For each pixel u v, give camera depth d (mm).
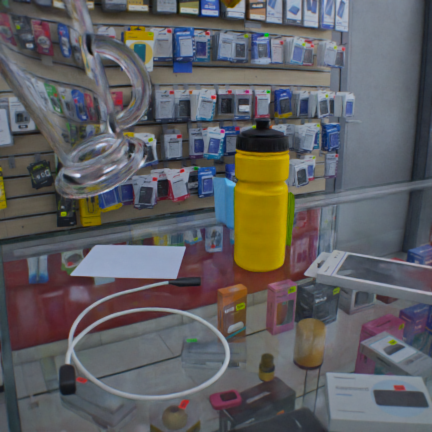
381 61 2600
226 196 753
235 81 2010
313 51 2055
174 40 1690
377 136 2750
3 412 1557
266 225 558
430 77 2758
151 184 1735
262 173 537
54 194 1741
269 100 2016
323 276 545
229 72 1982
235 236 591
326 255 622
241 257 584
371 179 2825
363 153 2723
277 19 1935
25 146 1633
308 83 2219
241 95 1882
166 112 1782
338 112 2164
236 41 1841
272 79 2106
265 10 1878
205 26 1862
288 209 668
